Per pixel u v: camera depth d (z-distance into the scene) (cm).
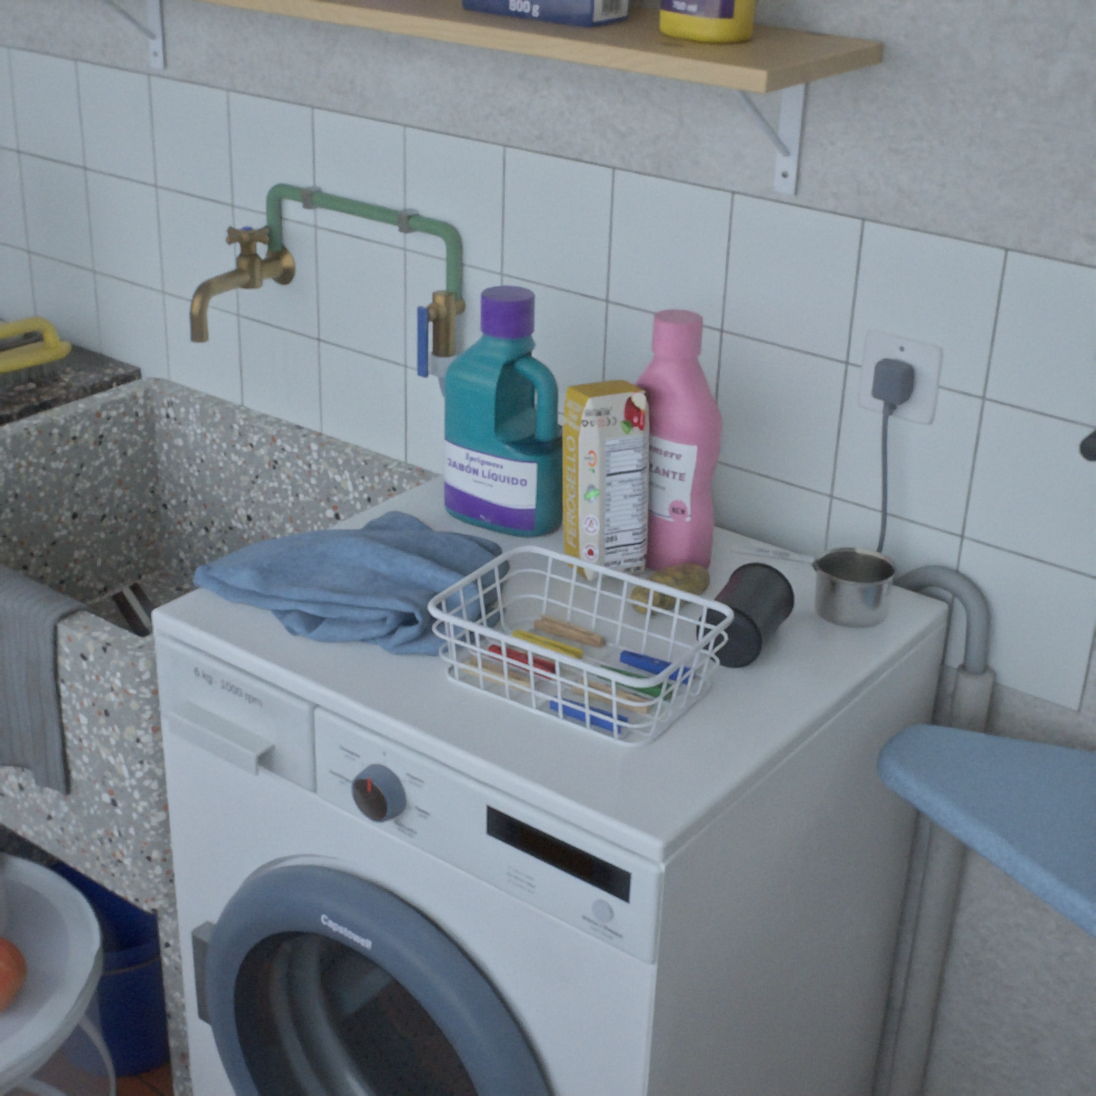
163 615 161.8
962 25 151.6
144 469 239.5
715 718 147.8
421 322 195.2
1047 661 168.0
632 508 166.1
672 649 158.7
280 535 229.7
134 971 225.6
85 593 237.3
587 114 180.0
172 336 234.7
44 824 190.2
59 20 227.4
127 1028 230.7
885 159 160.7
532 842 139.5
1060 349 156.0
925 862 181.8
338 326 213.7
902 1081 193.5
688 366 164.6
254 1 173.7
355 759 150.4
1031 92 149.9
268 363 224.3
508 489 177.0
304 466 221.8
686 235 177.0
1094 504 159.2
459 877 147.7
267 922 160.4
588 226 184.4
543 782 138.0
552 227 187.5
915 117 157.4
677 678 152.2
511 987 148.5
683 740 144.4
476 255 195.6
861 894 173.4
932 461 168.3
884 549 175.3
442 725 145.4
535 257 190.4
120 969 222.7
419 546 168.6
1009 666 170.8
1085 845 144.3
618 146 179.0
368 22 165.3
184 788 169.8
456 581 161.7
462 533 180.0
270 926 160.7
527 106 184.5
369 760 149.2
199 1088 189.1
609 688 149.0
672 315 164.6
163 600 239.9
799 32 159.8
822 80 161.9
